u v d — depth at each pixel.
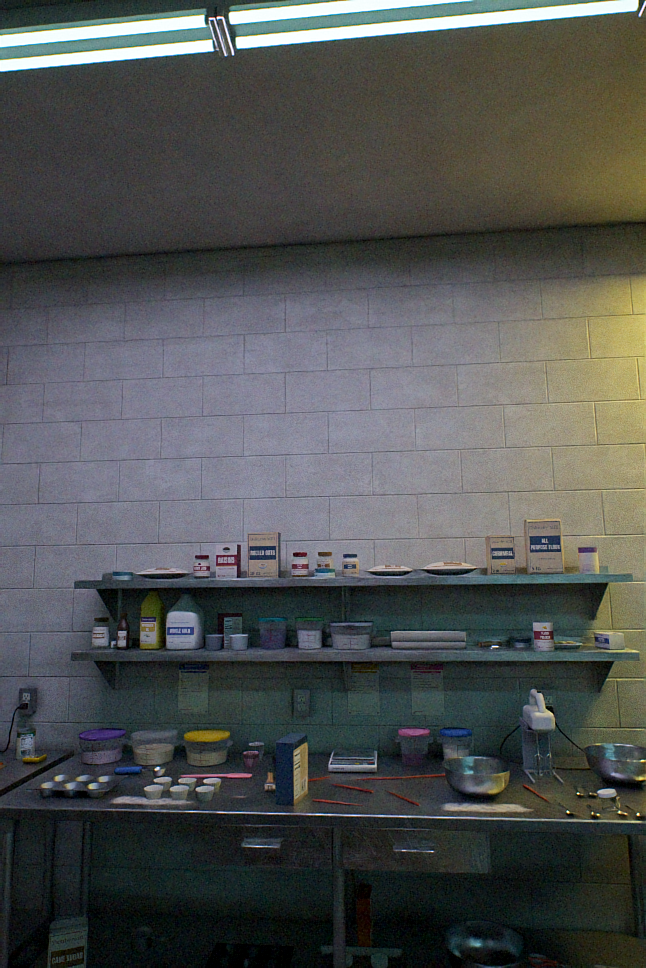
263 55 2.049
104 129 2.372
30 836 2.891
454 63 2.090
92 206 2.852
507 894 2.660
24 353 3.256
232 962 2.340
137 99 2.228
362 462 2.996
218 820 2.098
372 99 2.241
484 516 2.902
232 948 2.435
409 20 1.853
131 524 3.063
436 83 2.173
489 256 3.085
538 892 2.649
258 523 3.002
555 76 2.149
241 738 2.862
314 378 3.081
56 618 3.031
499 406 2.970
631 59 2.082
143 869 2.820
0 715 2.988
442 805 2.136
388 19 1.849
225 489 3.042
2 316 3.300
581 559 2.672
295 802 2.162
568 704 2.747
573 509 2.867
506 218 2.985
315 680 2.868
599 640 2.632
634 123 2.374
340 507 2.974
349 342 3.090
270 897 2.750
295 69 2.106
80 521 3.091
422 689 2.814
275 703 2.870
